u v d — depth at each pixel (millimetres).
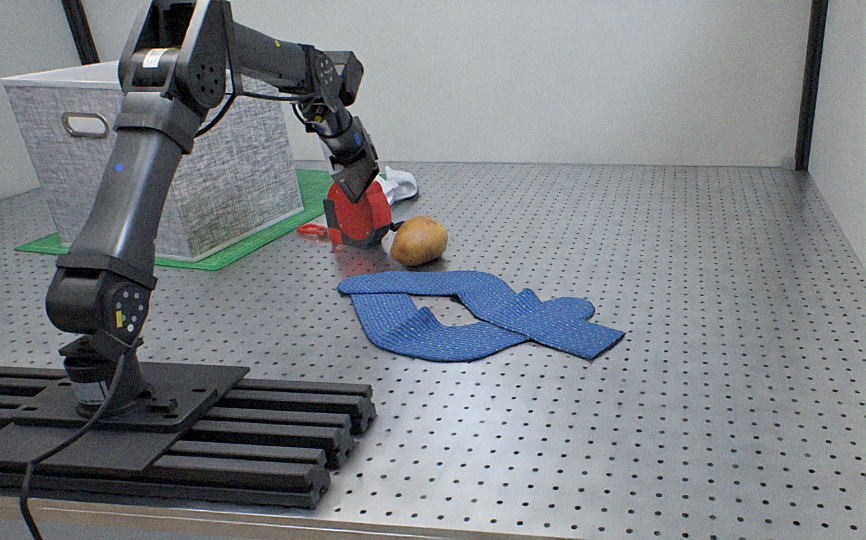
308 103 1021
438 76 1729
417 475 719
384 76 1745
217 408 761
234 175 1297
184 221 1202
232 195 1298
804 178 1639
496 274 1171
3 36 1584
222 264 1226
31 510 709
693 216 1414
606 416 805
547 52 1674
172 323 1033
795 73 1630
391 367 910
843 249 1244
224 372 816
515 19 1650
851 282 1119
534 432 780
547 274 1168
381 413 818
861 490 687
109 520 702
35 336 1005
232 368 823
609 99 1705
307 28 1715
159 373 817
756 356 919
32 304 1101
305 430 722
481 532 648
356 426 778
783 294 1084
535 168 1757
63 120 1178
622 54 1656
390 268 1202
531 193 1571
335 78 1040
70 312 690
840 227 1339
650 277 1150
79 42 1771
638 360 915
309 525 670
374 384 874
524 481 708
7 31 1593
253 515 673
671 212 1438
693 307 1049
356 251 1276
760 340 957
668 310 1042
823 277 1138
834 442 755
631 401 831
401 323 966
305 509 677
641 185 1611
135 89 758
